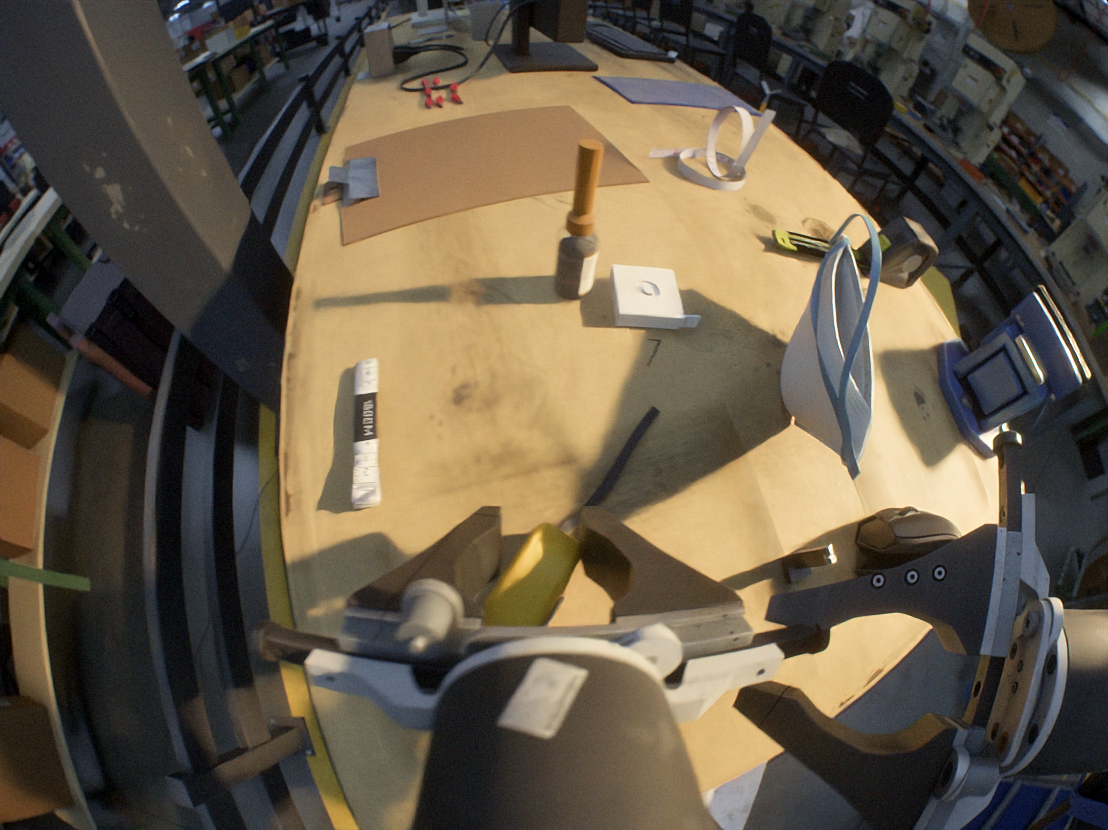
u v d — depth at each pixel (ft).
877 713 2.329
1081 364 0.429
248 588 2.645
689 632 0.306
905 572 0.265
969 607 0.199
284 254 4.311
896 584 0.267
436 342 0.851
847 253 0.687
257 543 2.829
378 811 0.435
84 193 0.681
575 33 1.319
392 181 1.109
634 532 0.491
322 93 5.716
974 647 0.176
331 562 0.640
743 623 0.309
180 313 1.605
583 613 0.638
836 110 3.570
